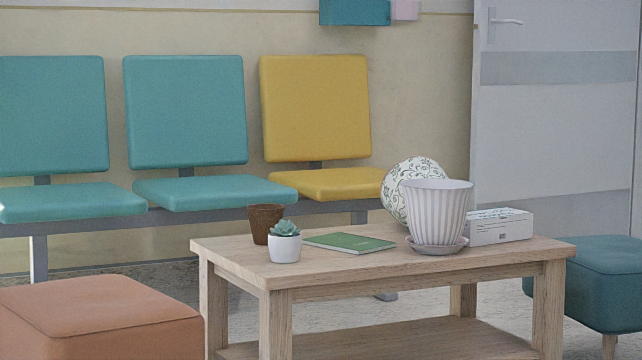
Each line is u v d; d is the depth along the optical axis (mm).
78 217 3401
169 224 3779
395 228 3062
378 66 4448
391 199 2993
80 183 3806
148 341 2398
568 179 4765
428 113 4586
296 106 4204
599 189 4880
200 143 4024
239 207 3655
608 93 4834
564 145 4726
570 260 3094
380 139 4497
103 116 3864
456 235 2712
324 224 4431
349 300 3967
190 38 4069
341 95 4293
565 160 4741
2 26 3757
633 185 5041
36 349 2347
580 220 4837
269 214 2778
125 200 3468
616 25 4808
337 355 2837
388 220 4566
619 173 4938
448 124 4639
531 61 4559
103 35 3920
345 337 3002
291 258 2595
